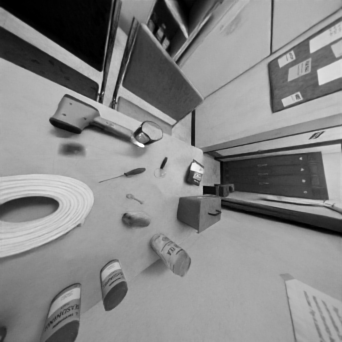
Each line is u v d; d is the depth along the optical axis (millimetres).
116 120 297
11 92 174
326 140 1423
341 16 805
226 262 380
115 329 207
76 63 767
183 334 202
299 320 225
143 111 663
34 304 178
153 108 1290
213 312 237
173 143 478
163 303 252
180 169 505
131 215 278
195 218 383
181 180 506
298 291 284
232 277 322
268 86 1119
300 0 774
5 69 171
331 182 1826
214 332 206
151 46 379
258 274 334
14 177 144
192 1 1054
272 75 1095
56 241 200
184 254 275
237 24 902
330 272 348
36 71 353
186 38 1095
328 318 230
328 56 833
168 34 1300
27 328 172
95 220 247
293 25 900
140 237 329
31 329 174
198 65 1236
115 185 285
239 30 938
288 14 841
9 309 161
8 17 566
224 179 2849
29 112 187
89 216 239
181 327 212
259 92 1176
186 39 1093
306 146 1577
